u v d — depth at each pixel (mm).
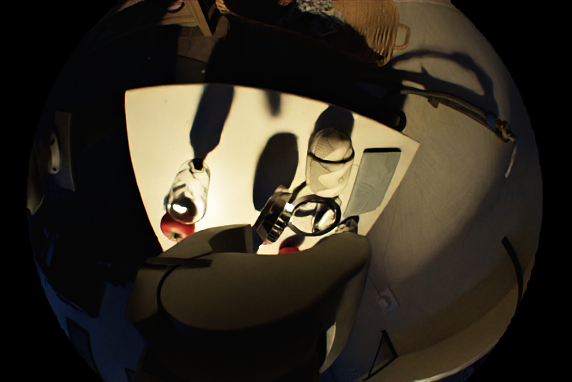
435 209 335
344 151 196
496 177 157
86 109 140
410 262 398
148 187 201
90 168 683
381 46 328
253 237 189
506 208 128
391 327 404
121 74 465
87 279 582
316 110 208
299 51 451
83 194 741
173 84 136
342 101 685
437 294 286
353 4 281
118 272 787
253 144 216
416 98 347
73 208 726
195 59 623
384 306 428
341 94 595
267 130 209
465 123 220
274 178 260
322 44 287
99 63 300
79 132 134
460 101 171
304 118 211
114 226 1055
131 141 152
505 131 81
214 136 193
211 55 640
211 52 628
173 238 220
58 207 584
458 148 256
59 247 466
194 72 663
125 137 721
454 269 256
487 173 183
